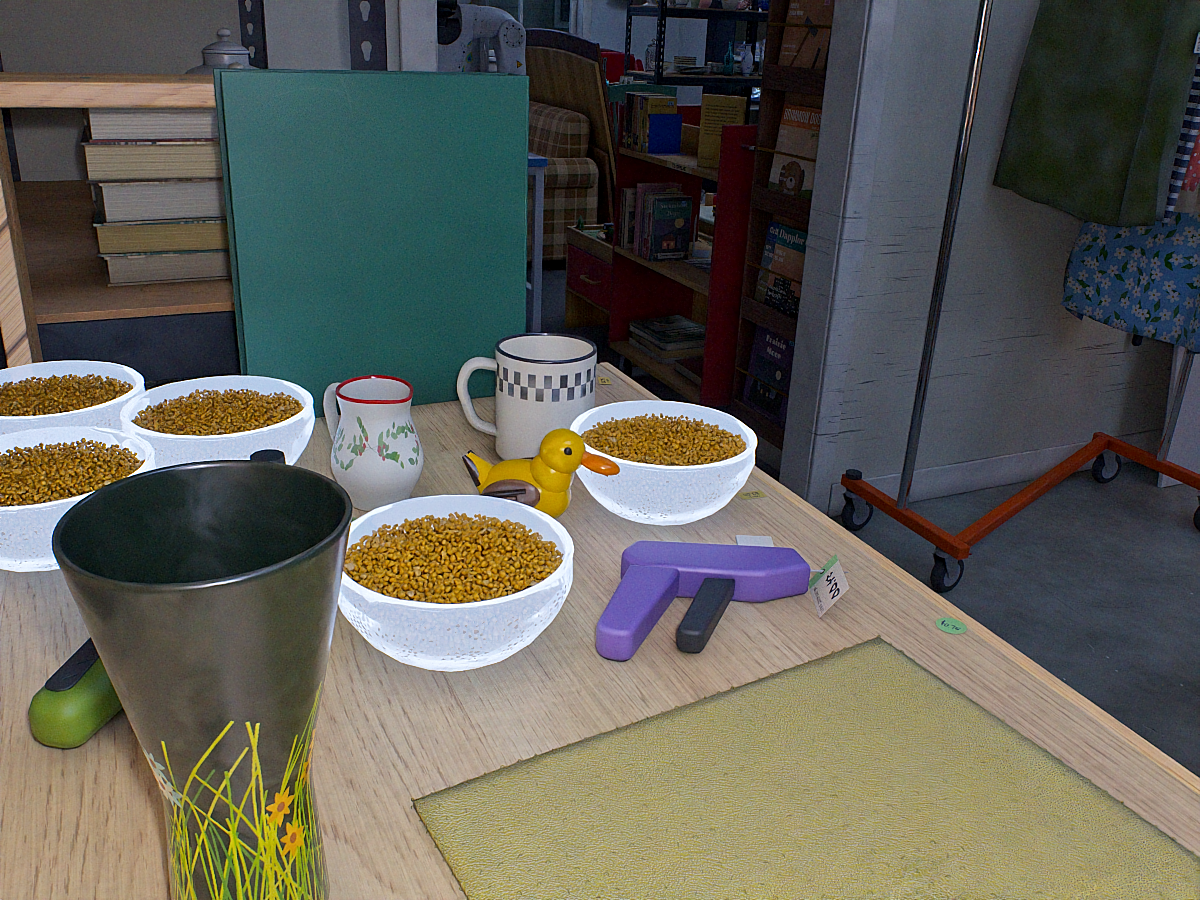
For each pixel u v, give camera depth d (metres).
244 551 0.404
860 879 0.448
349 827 0.471
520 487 0.696
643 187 3.478
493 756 0.520
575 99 5.459
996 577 2.582
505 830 0.467
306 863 0.400
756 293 3.032
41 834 0.459
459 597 0.564
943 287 2.353
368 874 0.446
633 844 0.461
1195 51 2.123
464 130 0.904
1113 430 3.247
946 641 0.636
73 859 0.446
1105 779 0.522
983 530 2.489
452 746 0.526
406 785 0.498
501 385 0.834
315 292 0.897
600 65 5.109
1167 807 0.505
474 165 0.919
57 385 0.858
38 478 0.682
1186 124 2.232
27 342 0.908
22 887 0.431
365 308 0.922
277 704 0.353
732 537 0.753
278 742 0.363
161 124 1.113
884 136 2.490
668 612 0.654
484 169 0.924
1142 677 2.199
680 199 3.424
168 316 1.082
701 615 0.616
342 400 0.737
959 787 0.505
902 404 2.834
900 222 2.604
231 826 0.372
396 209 0.902
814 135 2.712
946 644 0.633
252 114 0.823
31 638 0.599
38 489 0.677
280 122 0.835
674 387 3.411
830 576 0.674
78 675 0.508
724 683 0.586
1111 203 2.365
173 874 0.391
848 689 0.577
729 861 0.455
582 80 5.293
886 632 0.643
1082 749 0.544
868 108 2.426
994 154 2.649
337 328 0.917
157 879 0.438
